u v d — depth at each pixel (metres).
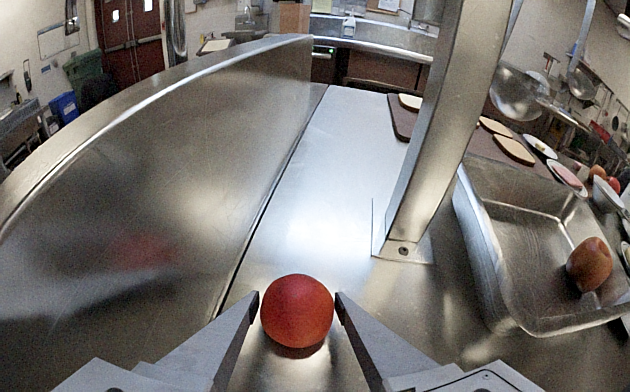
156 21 2.480
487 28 0.107
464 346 0.166
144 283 0.094
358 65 1.977
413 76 1.939
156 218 0.101
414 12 0.171
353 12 2.125
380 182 0.333
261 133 0.231
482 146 0.455
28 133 0.900
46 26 1.313
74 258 0.053
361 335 0.106
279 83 0.250
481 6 0.098
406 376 0.067
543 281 0.211
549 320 0.115
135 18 2.406
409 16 2.040
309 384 0.145
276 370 0.151
